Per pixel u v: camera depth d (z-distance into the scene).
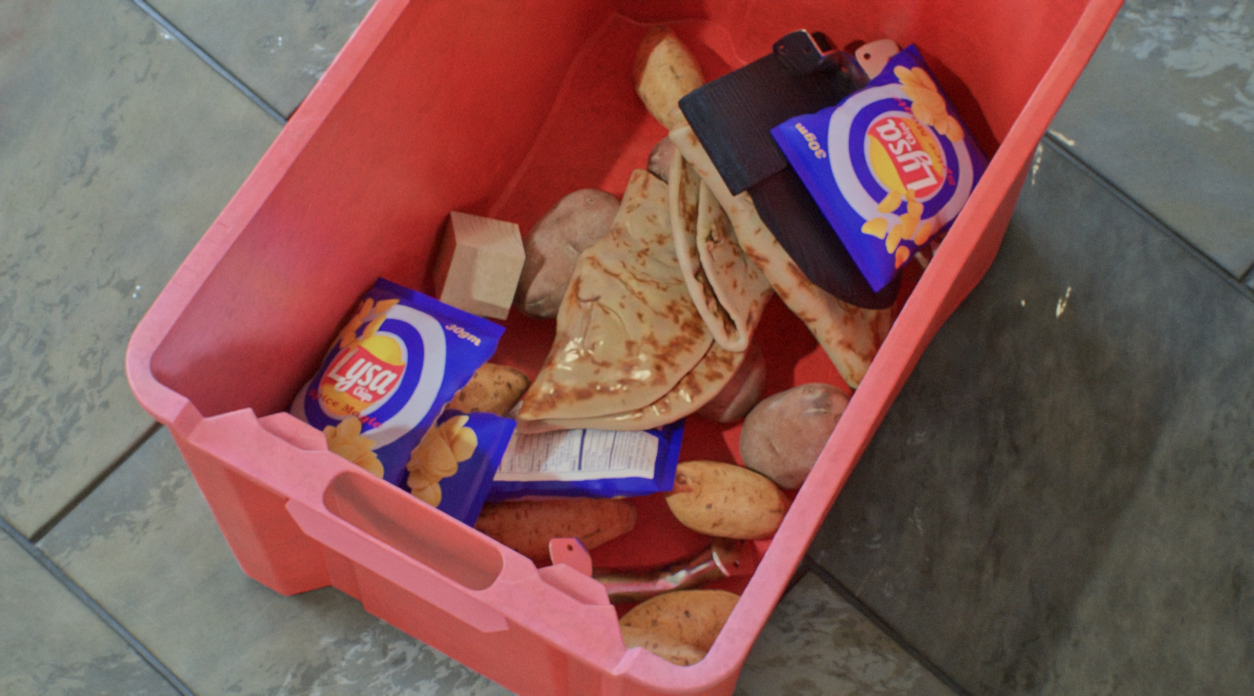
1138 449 1.986
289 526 1.808
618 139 2.074
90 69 2.100
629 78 2.096
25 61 2.102
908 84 1.932
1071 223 2.060
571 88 2.092
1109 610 1.936
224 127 2.081
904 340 1.640
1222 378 2.010
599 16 2.098
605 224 1.983
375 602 1.881
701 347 1.915
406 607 1.845
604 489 1.859
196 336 1.681
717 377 1.909
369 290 1.886
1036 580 1.944
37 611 1.922
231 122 2.083
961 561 1.949
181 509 1.954
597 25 2.105
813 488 1.600
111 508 1.953
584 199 1.993
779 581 1.577
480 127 1.951
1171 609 1.936
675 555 1.938
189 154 2.071
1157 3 2.139
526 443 1.885
